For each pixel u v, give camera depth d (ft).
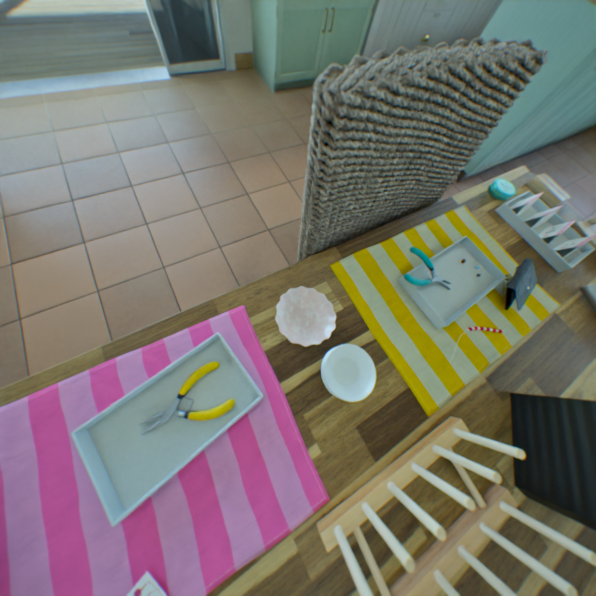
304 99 6.281
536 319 1.464
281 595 0.830
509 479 1.084
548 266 1.674
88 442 0.895
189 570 0.818
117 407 0.960
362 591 0.625
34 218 3.832
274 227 4.454
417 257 1.531
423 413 1.147
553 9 3.518
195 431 0.972
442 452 0.977
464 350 1.304
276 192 4.808
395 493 0.895
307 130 5.767
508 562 0.959
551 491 0.947
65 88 5.139
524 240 1.747
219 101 5.733
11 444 0.886
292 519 0.910
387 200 1.587
